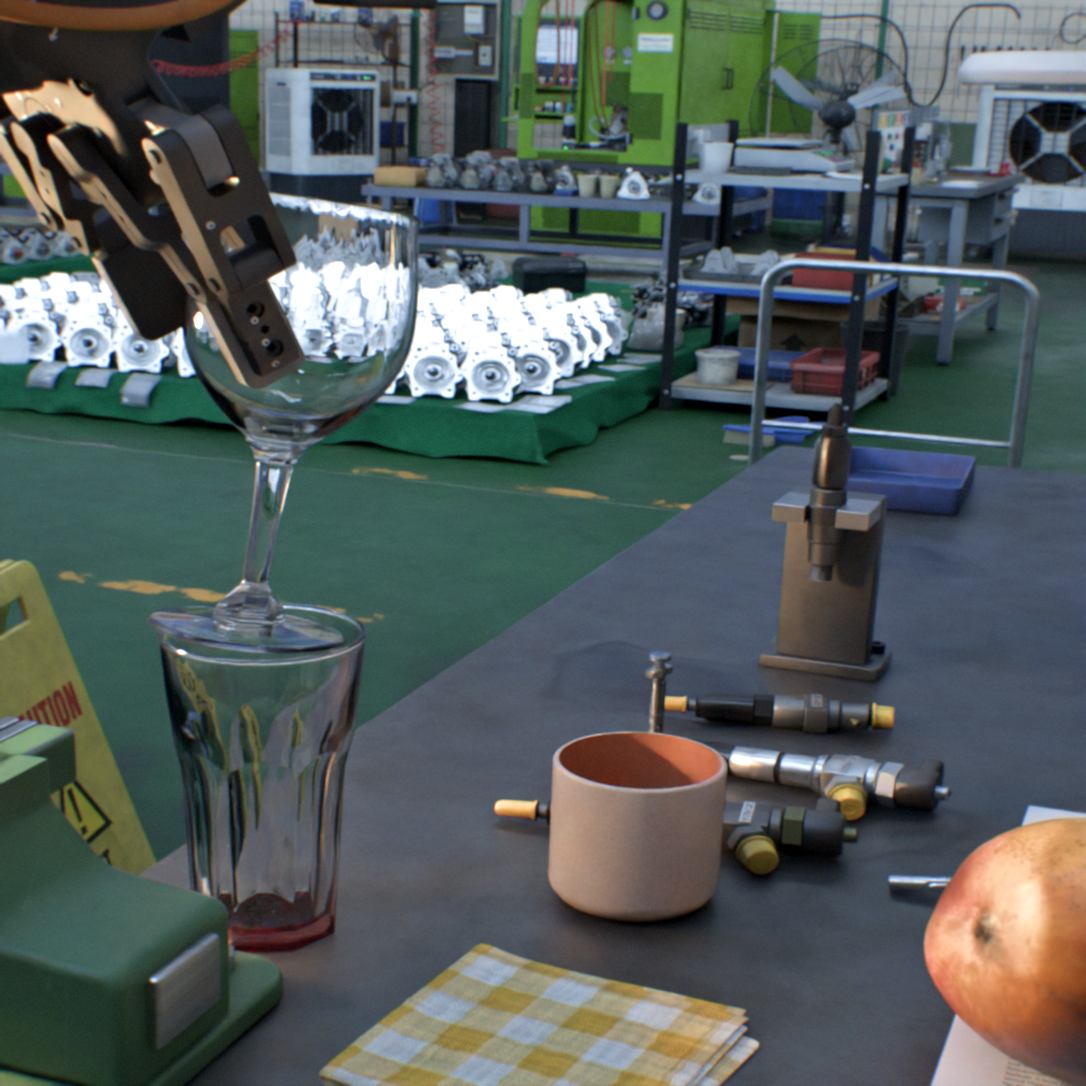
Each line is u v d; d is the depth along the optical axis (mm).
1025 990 706
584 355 6329
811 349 7063
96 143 549
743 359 6530
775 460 1932
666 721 1154
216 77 13299
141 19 509
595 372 6267
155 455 5423
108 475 5151
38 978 694
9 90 524
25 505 4787
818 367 6246
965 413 6503
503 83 14074
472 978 814
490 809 1010
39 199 624
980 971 724
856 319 6054
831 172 6105
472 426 5513
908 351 7909
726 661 1274
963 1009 738
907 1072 758
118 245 624
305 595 4068
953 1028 792
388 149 15060
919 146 7910
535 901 901
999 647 1324
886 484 1721
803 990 822
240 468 5289
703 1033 775
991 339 8346
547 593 4141
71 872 750
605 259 10067
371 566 4316
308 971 826
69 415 5971
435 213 13379
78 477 5116
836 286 6101
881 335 6691
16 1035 706
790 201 13013
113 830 2303
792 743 1123
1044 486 1850
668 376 6332
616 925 879
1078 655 1312
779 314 6984
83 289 6508
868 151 5885
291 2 14248
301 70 12952
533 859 948
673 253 6201
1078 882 708
